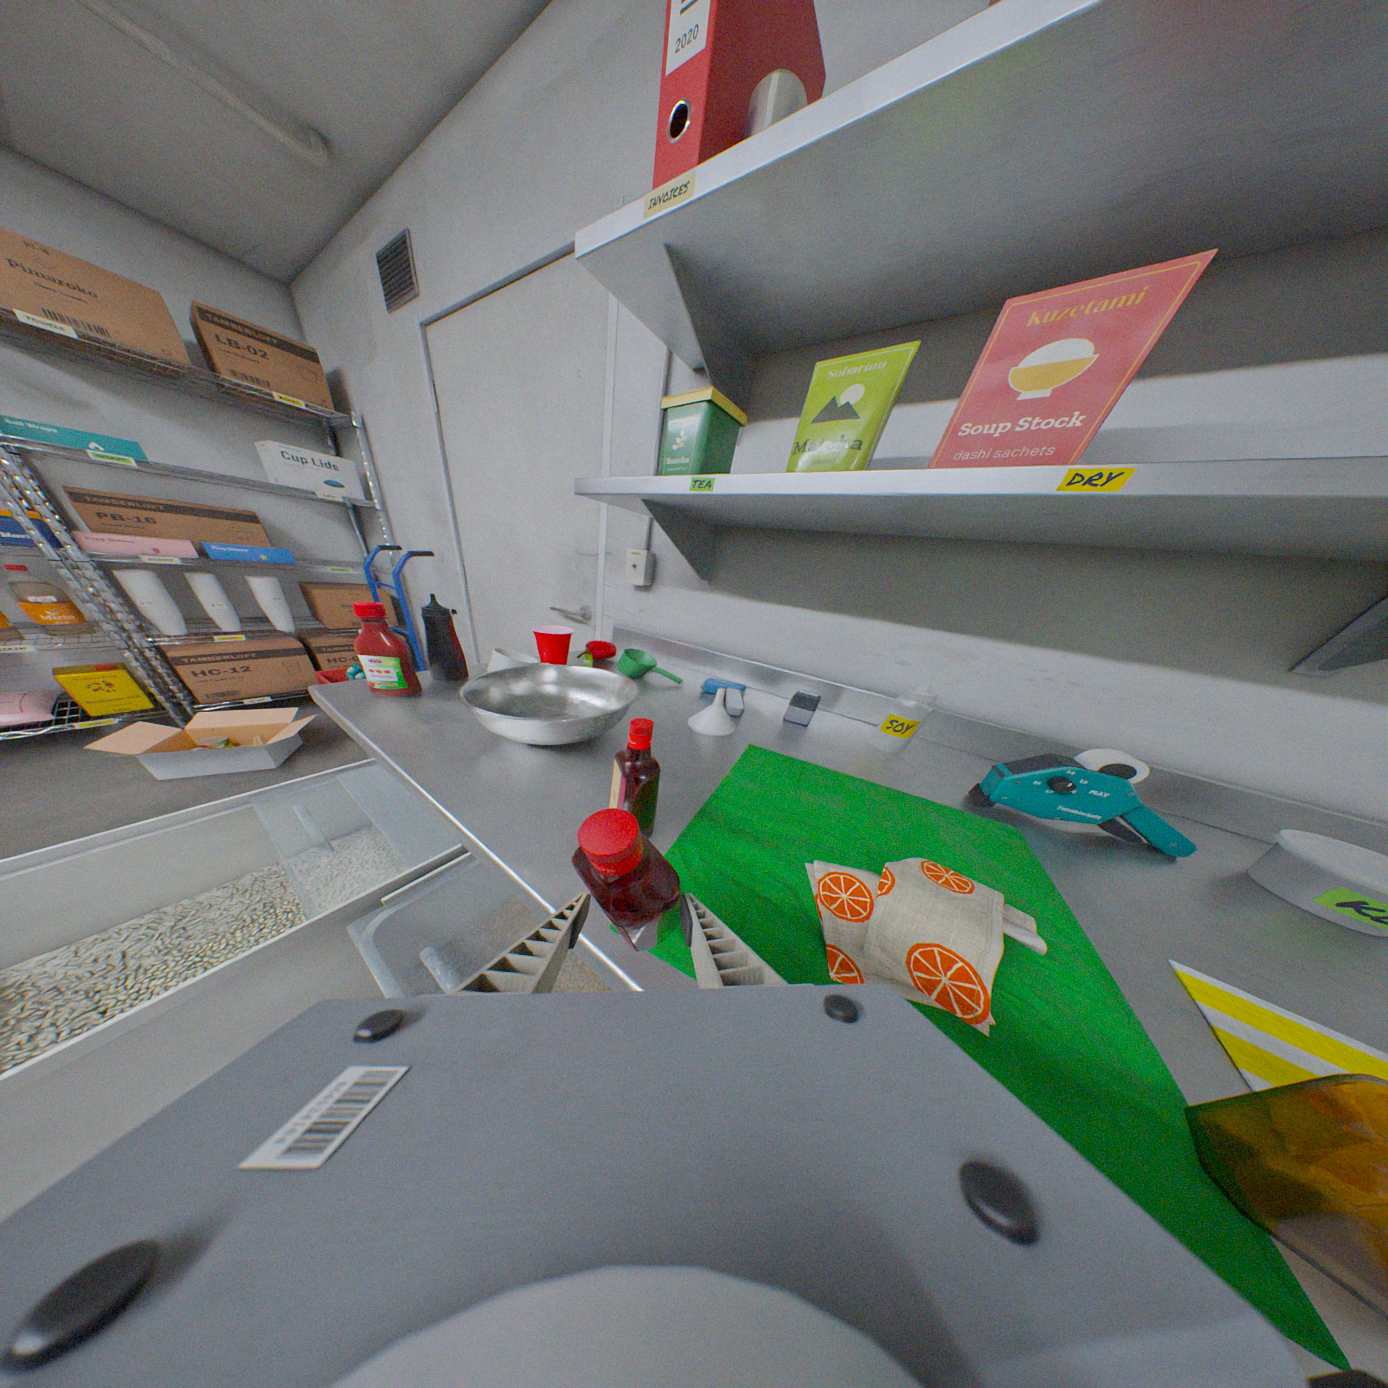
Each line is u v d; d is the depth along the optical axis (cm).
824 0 45.0
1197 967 28.6
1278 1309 14.2
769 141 33.0
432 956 48.1
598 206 68.7
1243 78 24.8
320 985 42.1
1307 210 31.7
